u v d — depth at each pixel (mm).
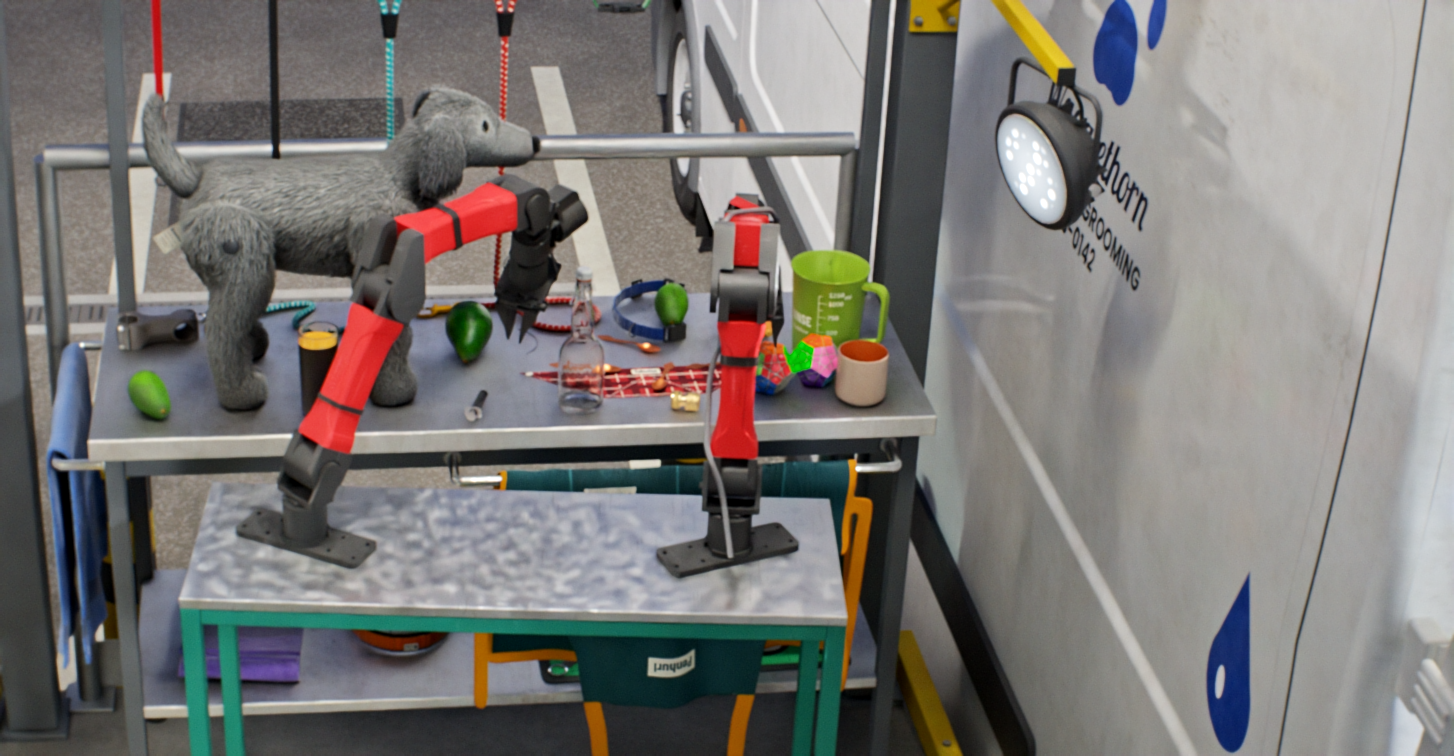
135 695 3811
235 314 3607
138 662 3785
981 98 4312
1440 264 2639
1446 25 2659
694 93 7295
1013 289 4123
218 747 4257
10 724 4222
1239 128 3222
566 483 3669
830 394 3847
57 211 3912
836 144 4089
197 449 3612
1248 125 3195
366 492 3551
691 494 3707
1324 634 2838
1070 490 3836
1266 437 3068
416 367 3848
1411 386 2681
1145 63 3567
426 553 3412
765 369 3801
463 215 3397
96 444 3579
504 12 3770
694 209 7647
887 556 3946
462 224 3400
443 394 3773
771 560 3450
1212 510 3217
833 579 3414
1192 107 3384
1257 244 3140
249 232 3567
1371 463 2760
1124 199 3610
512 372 3852
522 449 3732
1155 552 3446
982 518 4310
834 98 5471
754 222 3425
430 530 3467
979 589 4340
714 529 3418
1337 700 2790
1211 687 3230
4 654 4155
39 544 4077
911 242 4090
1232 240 3218
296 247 3616
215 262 3567
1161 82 3501
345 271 3677
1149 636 3478
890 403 3831
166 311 3974
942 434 4573
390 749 4288
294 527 3376
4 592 4100
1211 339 3261
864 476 4303
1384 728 2774
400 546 3424
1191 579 3302
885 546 4357
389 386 3706
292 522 3374
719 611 3324
